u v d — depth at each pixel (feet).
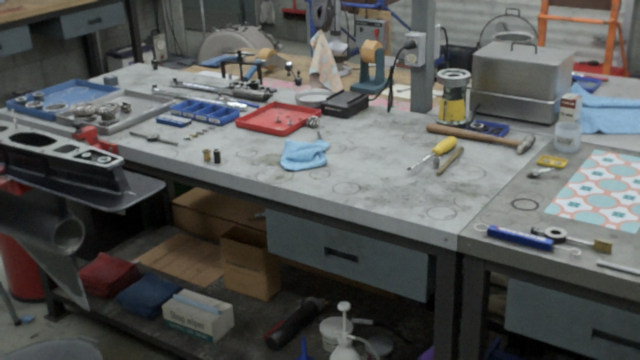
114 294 9.505
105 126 7.982
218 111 8.163
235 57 11.493
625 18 17.098
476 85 7.890
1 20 13.845
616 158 6.844
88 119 8.205
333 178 6.665
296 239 6.798
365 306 9.147
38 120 8.368
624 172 6.561
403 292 6.308
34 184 6.405
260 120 8.084
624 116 7.796
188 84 9.219
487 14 18.995
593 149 7.059
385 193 6.348
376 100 9.589
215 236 11.060
